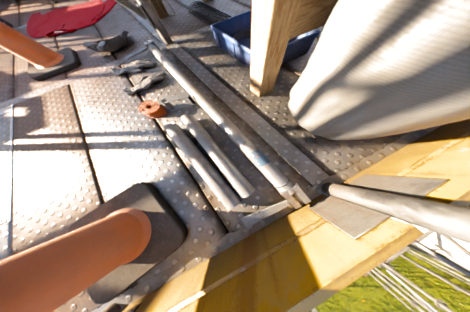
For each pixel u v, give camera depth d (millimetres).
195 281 195
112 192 306
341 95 152
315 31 373
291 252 158
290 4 174
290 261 146
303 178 279
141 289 229
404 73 104
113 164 336
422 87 104
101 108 425
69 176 334
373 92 129
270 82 334
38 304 122
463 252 1667
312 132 256
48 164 355
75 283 147
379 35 101
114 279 222
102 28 661
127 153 346
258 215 240
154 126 374
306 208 239
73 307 228
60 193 317
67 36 661
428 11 79
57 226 286
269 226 242
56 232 282
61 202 308
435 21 78
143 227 241
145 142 354
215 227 257
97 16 711
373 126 166
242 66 442
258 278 146
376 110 142
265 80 315
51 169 348
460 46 79
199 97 341
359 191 184
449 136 235
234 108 373
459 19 73
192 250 245
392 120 144
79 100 451
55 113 436
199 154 285
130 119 393
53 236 279
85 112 424
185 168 316
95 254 169
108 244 186
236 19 452
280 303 111
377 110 141
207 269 209
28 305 117
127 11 716
